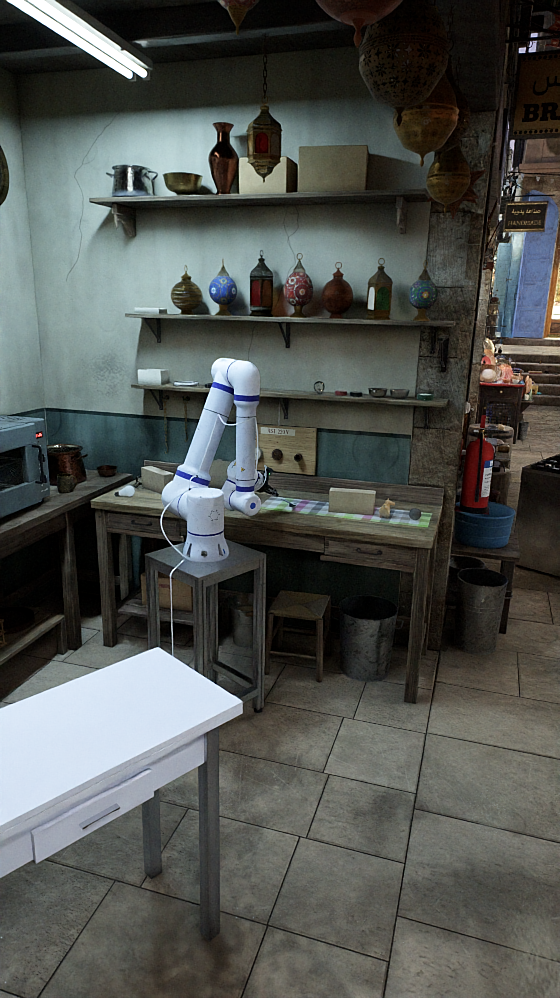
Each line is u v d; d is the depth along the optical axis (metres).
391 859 2.351
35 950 1.998
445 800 2.631
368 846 2.400
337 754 2.884
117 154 3.554
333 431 3.609
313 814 2.547
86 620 4.045
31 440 3.205
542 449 9.335
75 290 3.841
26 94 3.614
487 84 2.643
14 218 3.701
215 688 1.932
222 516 2.860
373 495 3.295
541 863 2.347
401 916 2.136
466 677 3.509
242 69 3.257
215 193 3.455
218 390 2.945
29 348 3.927
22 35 2.939
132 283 3.725
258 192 3.192
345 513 3.352
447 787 2.702
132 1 2.692
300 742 2.958
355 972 1.951
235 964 1.966
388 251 3.280
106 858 2.326
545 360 14.555
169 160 3.480
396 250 3.268
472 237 3.156
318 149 3.070
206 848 1.937
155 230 3.604
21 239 3.770
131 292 3.742
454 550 3.920
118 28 2.810
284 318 3.320
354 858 2.346
